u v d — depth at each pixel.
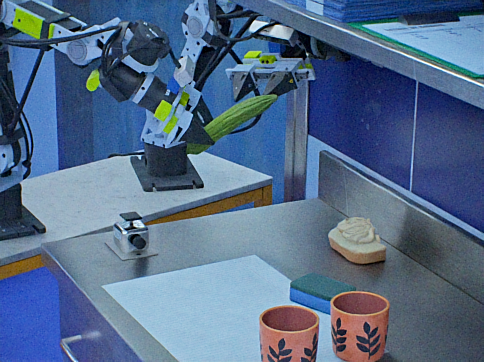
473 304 2.043
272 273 2.148
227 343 1.898
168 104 2.147
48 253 2.227
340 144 2.456
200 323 1.961
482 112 2.022
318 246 2.268
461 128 2.081
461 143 2.087
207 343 1.897
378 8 1.853
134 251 2.216
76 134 4.099
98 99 4.095
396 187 2.291
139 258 2.204
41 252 2.267
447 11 1.843
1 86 2.263
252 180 2.650
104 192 2.568
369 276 2.144
